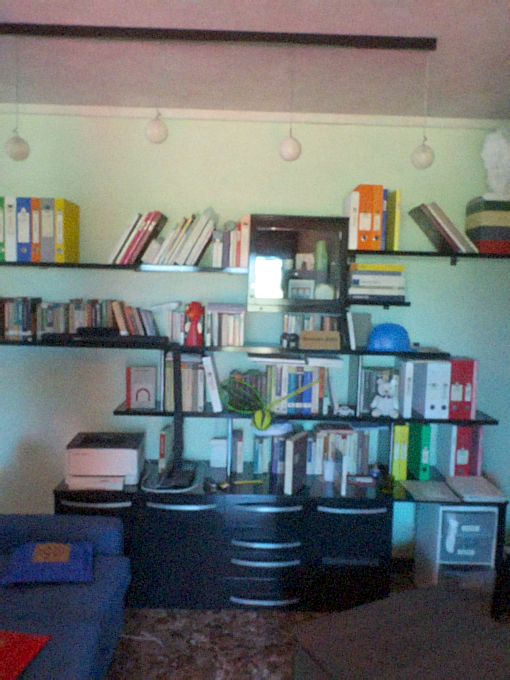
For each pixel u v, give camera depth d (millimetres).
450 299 3462
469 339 3486
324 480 3209
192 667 2615
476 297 3463
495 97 2981
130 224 3113
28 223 3102
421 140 3372
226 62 2620
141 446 3202
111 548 2811
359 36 2295
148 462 3444
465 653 2134
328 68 2656
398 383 3325
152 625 2928
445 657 2107
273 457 3304
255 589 3023
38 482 3539
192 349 3151
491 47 2379
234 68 2689
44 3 2114
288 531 2995
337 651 2123
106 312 3260
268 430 3314
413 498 2972
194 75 2793
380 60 2546
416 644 2180
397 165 3384
